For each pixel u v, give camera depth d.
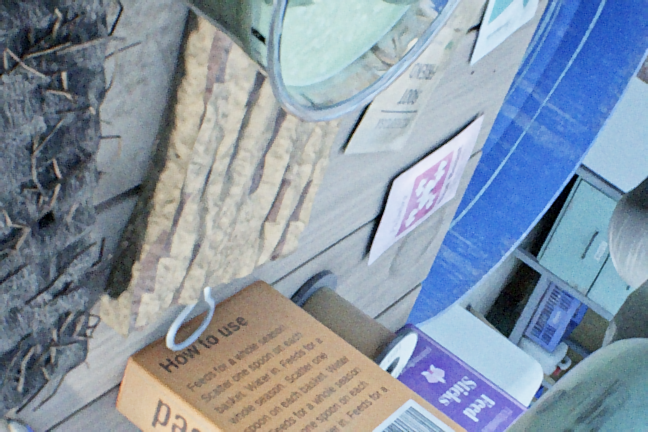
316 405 0.612
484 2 0.712
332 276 0.763
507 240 1.470
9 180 0.380
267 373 0.615
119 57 0.430
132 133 0.469
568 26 1.481
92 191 0.429
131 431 0.648
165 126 0.485
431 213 0.863
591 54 1.475
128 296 0.518
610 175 4.943
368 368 0.649
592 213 5.056
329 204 0.696
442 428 0.635
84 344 0.494
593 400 0.064
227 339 0.623
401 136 0.719
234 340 0.624
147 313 0.528
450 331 1.440
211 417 0.577
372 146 0.687
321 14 0.287
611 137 4.865
